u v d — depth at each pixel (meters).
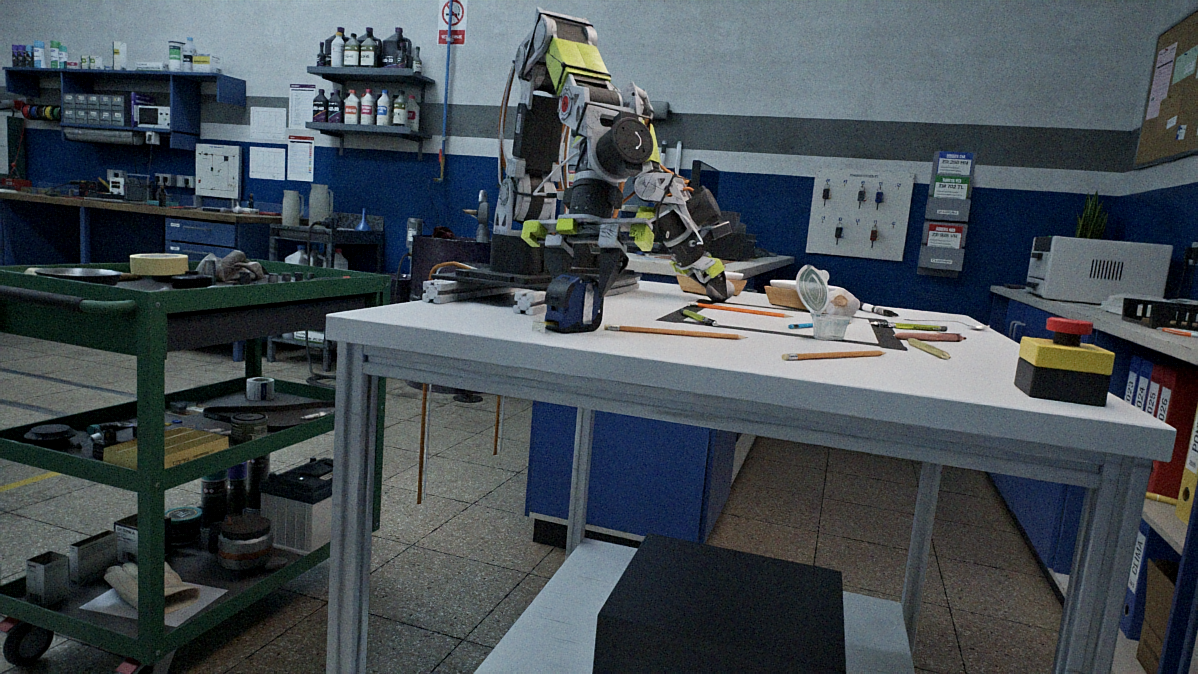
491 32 4.623
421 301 1.103
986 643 2.084
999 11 3.763
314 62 5.043
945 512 3.099
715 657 1.088
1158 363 2.087
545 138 1.143
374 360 0.915
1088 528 0.717
